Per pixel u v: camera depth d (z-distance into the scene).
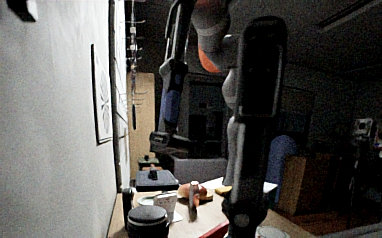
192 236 0.480
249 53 0.139
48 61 0.168
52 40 0.173
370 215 2.583
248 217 0.183
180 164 2.311
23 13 0.100
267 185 1.233
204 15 0.569
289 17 2.063
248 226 0.185
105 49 0.553
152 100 1.883
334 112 4.223
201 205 0.682
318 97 3.986
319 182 2.462
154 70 3.094
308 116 4.192
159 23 2.390
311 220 2.421
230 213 0.189
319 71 3.775
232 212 0.188
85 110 0.325
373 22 1.937
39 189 0.156
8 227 0.110
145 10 2.072
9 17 0.104
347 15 1.937
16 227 0.118
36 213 0.148
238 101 0.160
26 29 0.124
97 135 0.421
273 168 2.927
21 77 0.124
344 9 1.819
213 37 0.650
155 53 3.001
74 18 0.237
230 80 0.865
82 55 0.293
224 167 2.440
